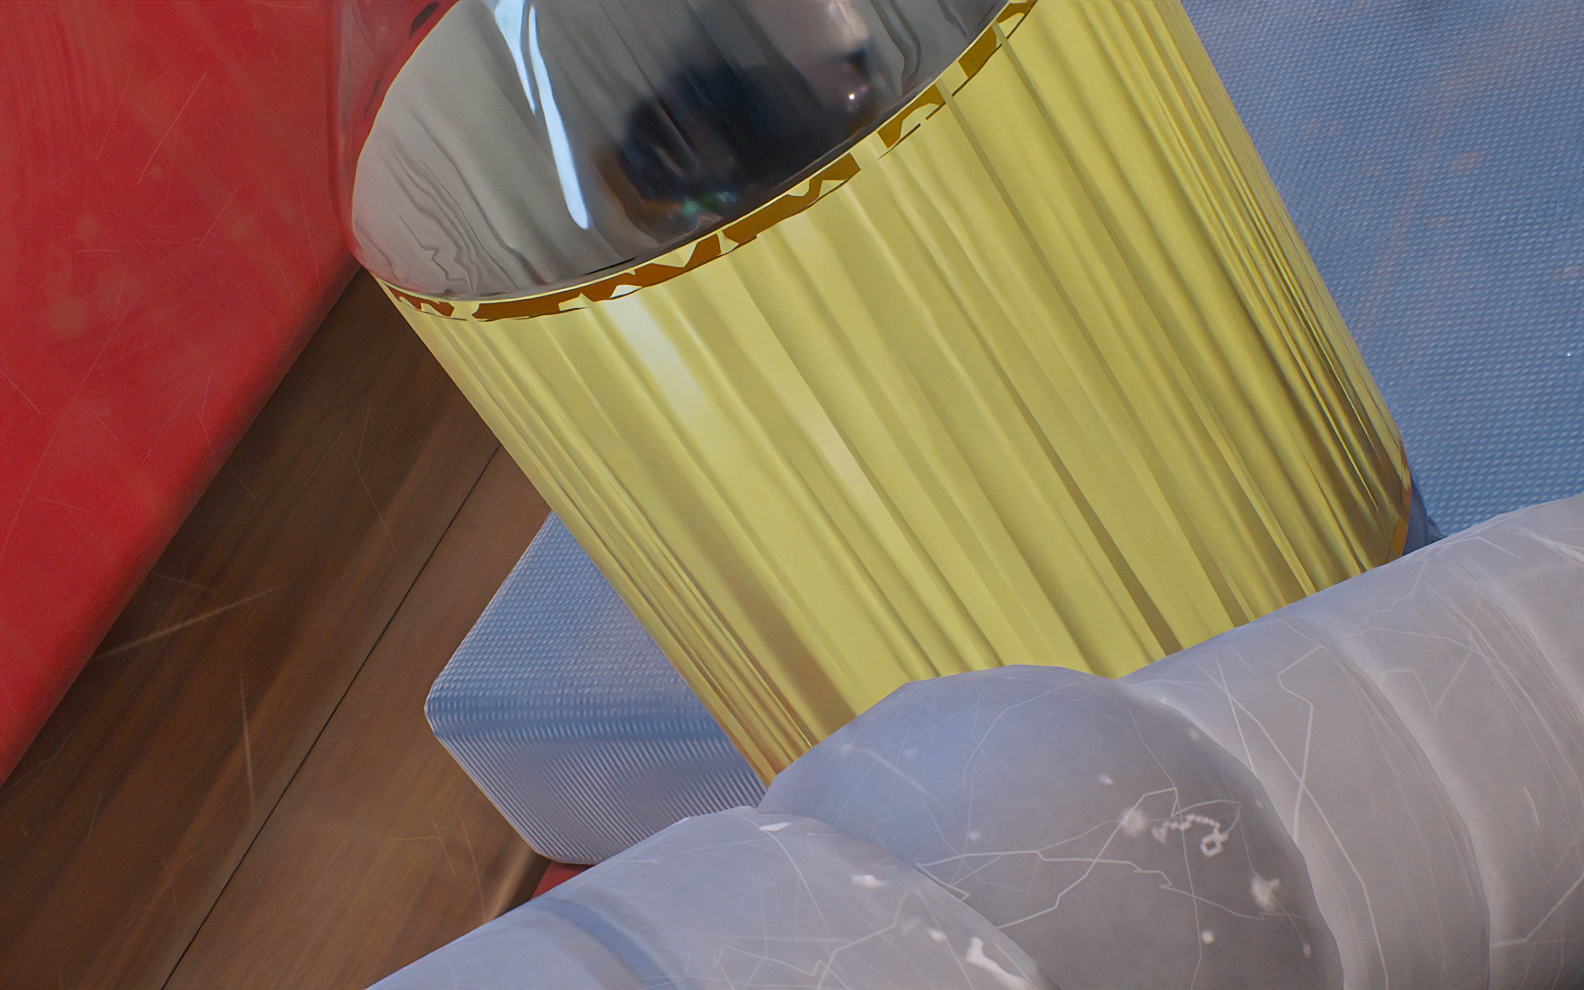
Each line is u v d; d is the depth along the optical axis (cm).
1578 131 46.2
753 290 22.8
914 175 22.6
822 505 24.3
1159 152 24.3
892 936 7.1
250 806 60.5
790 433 23.8
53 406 52.5
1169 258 24.5
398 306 25.2
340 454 63.0
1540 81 47.6
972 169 22.9
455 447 65.8
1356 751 8.1
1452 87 48.8
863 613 25.1
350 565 63.0
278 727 61.2
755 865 7.3
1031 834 7.5
